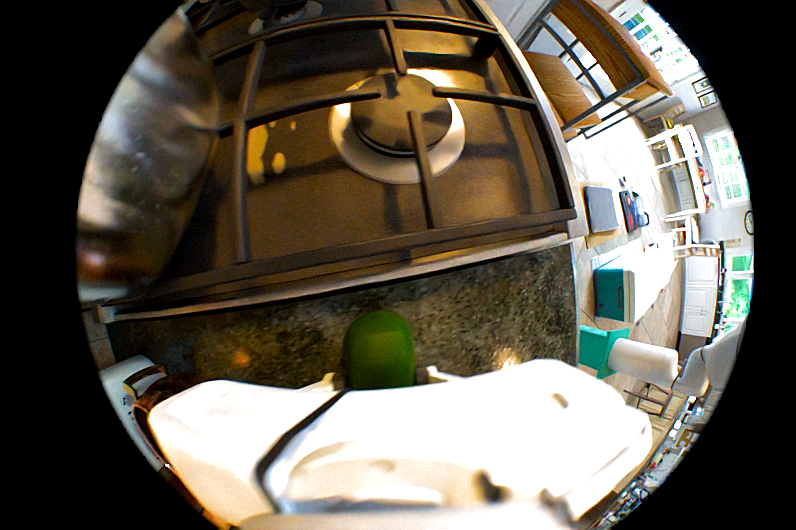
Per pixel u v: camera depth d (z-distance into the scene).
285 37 0.130
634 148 1.728
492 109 0.210
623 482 0.515
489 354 0.185
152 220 0.067
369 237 0.178
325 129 0.174
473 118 0.204
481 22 0.182
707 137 1.065
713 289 1.277
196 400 0.052
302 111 0.135
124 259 0.051
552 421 0.053
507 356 0.189
